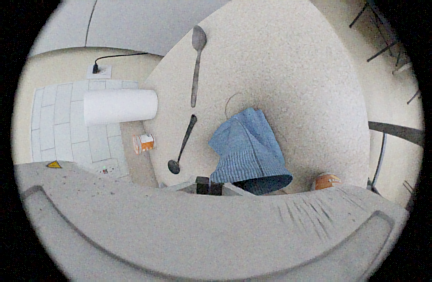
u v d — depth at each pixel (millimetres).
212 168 256
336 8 330
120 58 385
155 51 453
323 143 130
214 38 204
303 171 151
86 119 195
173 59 287
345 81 96
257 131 171
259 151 115
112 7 135
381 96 345
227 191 76
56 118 170
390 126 115
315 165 140
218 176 89
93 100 199
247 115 180
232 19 172
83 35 150
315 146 138
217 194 81
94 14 111
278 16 125
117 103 255
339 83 103
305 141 146
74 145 232
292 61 137
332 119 118
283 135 164
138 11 209
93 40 205
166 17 285
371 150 477
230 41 186
